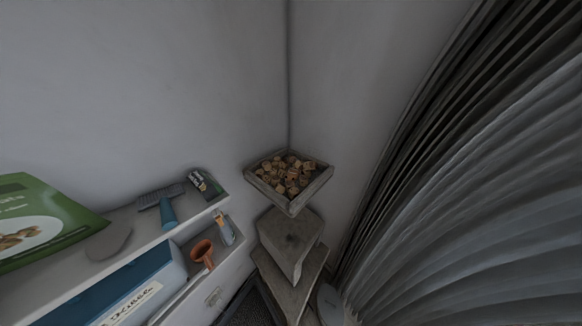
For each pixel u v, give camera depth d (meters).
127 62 0.334
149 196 0.415
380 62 0.430
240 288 1.108
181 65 0.386
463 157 0.343
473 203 0.357
